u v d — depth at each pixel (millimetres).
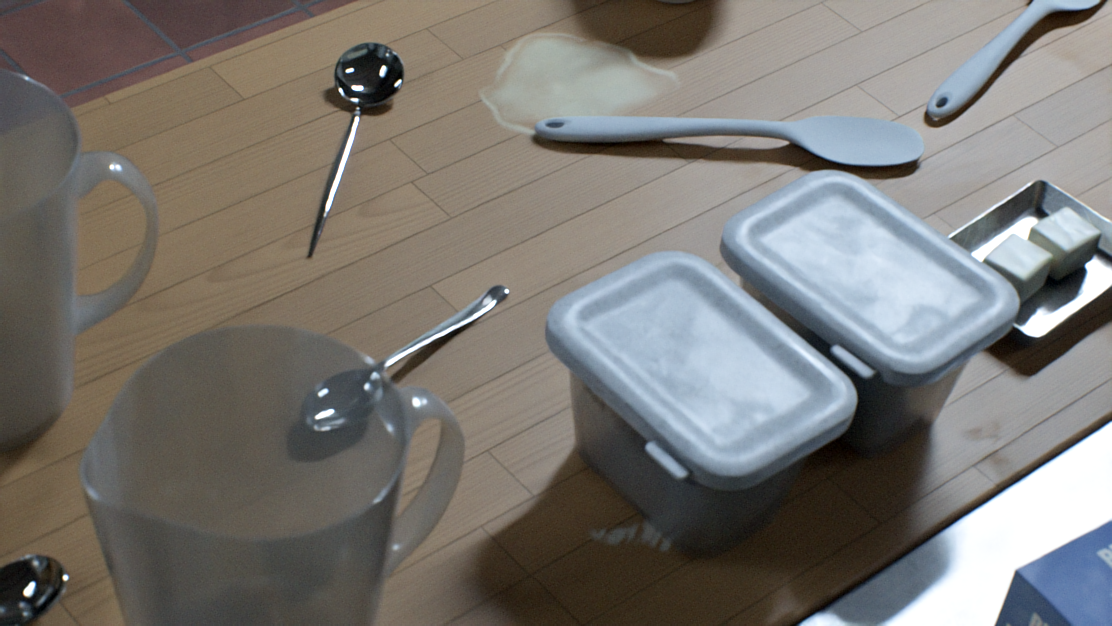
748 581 1257
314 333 1368
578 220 1475
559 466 1307
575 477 1302
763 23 1669
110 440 1284
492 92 1569
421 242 1442
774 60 1635
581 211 1482
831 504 1308
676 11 1668
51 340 1339
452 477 1291
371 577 1229
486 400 1341
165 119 1507
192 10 3033
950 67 1652
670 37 1642
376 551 1243
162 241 1415
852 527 1296
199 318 1367
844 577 1267
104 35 2970
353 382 1329
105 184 1450
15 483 1251
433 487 1284
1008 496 1329
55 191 1440
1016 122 1610
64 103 2854
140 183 1455
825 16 1684
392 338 1372
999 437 1365
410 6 1635
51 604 1163
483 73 1584
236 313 1373
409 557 1243
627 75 1600
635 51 1624
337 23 1610
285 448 1294
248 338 1358
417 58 1589
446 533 1259
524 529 1267
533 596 1231
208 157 1482
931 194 1537
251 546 1236
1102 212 1543
